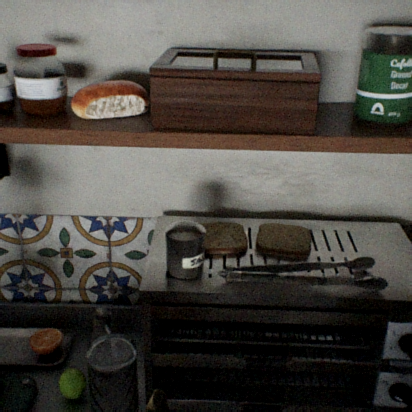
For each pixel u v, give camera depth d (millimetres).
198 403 1017
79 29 1020
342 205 1162
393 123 915
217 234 1053
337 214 1172
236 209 1176
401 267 981
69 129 885
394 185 1137
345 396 1087
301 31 1006
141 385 1147
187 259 914
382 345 941
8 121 916
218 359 968
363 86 917
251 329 1251
